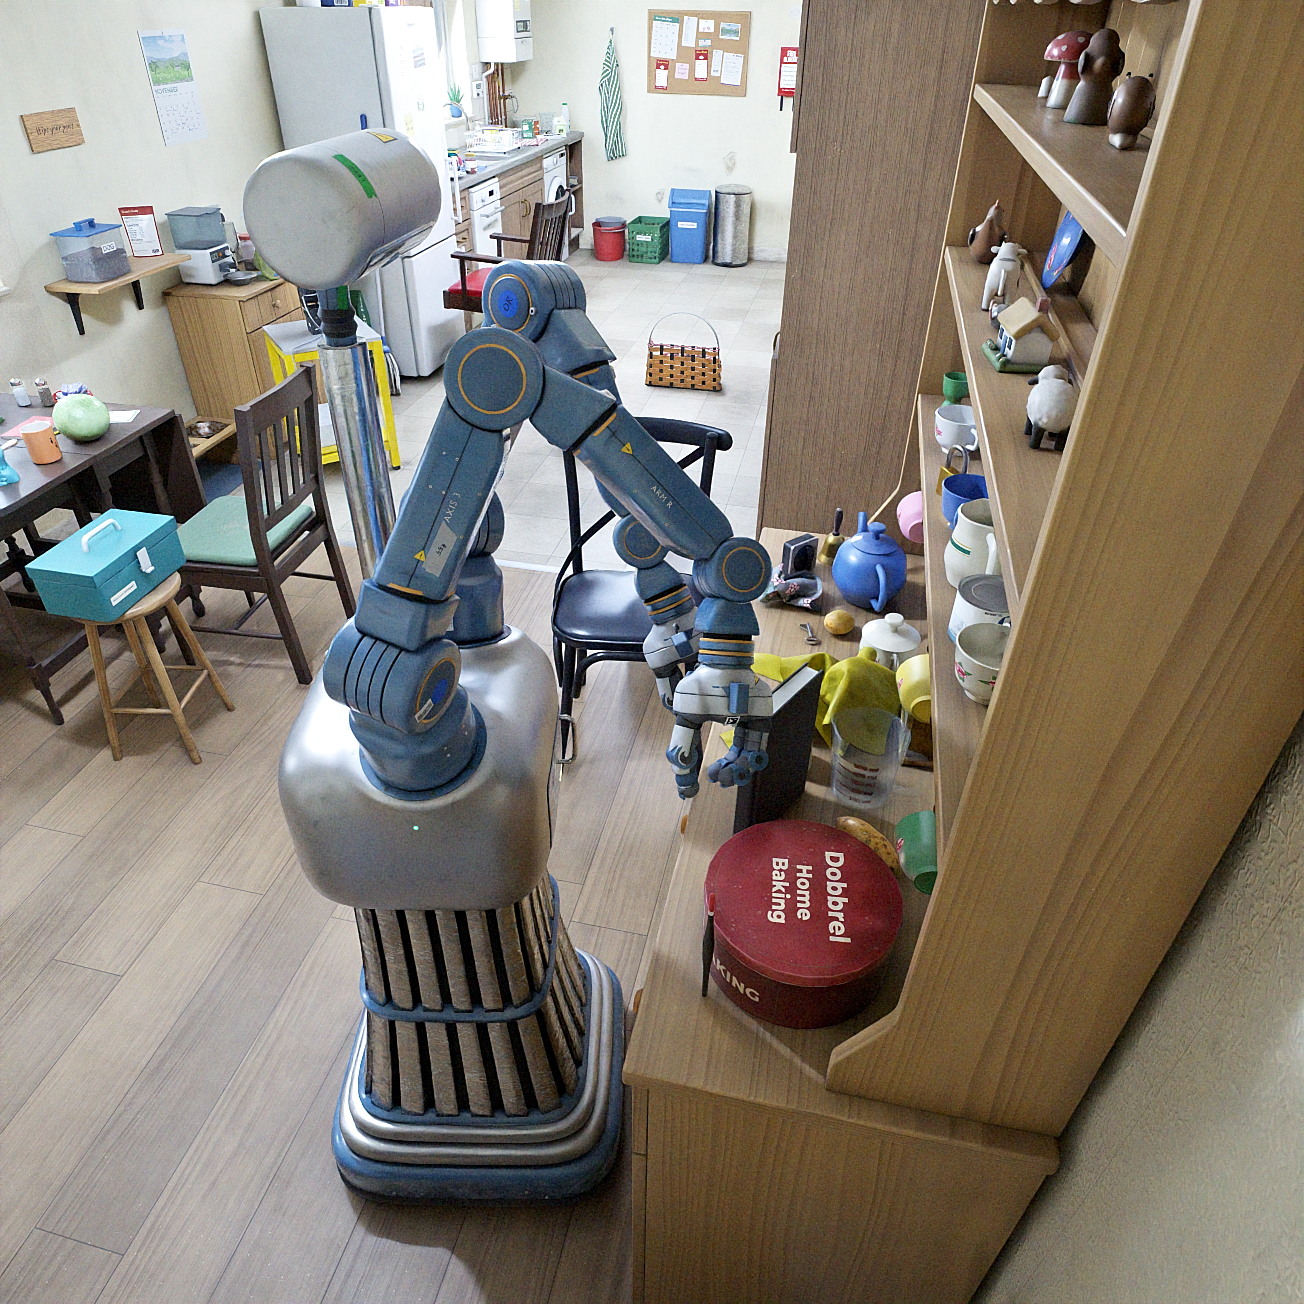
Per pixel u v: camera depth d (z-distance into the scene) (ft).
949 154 8.065
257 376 13.292
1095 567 1.828
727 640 3.102
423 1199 5.310
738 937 3.252
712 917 3.149
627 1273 5.188
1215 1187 2.087
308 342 12.384
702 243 24.311
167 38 12.218
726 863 3.529
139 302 12.440
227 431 13.161
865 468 9.941
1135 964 2.457
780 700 3.741
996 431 2.865
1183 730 2.002
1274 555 1.733
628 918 7.217
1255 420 1.602
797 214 8.624
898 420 9.557
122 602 7.524
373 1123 5.156
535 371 2.828
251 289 12.869
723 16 21.984
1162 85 3.291
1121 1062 2.745
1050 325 3.225
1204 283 1.497
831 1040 3.297
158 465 9.497
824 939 3.249
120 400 12.418
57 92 10.693
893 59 7.745
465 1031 4.775
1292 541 1.710
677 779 3.155
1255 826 2.162
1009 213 4.878
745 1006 3.360
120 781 8.359
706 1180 3.616
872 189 8.362
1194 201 1.434
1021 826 2.262
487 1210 5.452
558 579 8.419
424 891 3.956
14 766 8.493
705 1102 3.264
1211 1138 2.142
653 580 3.585
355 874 3.892
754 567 3.077
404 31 14.196
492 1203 5.331
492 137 20.800
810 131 8.199
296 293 13.847
